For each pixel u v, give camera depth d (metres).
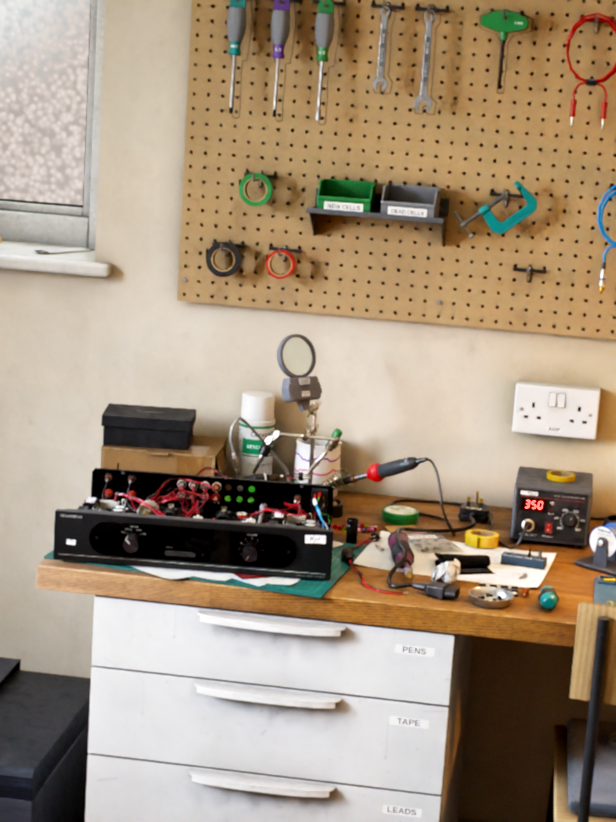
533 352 3.551
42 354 3.688
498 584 3.120
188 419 3.503
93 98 3.755
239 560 3.090
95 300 3.652
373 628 3.038
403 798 3.087
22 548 3.772
